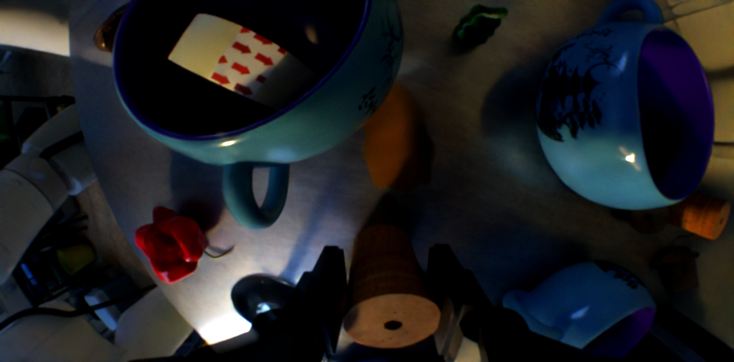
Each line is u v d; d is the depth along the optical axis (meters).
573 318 0.086
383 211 0.124
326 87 0.051
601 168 0.066
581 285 0.096
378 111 0.111
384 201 0.122
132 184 0.127
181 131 0.080
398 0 0.094
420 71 0.105
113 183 0.128
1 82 0.844
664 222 0.087
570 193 0.117
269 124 0.053
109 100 0.112
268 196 0.100
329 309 0.063
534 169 0.115
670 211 0.087
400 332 0.068
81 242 1.232
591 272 0.099
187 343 1.180
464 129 0.111
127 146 0.120
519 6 0.090
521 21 0.092
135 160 0.122
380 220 0.126
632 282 0.080
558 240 0.125
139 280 1.264
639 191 0.057
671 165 0.069
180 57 0.050
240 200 0.068
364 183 0.121
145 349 0.172
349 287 0.081
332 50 0.099
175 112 0.085
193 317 0.156
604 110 0.056
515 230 0.124
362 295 0.067
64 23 0.135
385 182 0.120
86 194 1.109
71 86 0.906
